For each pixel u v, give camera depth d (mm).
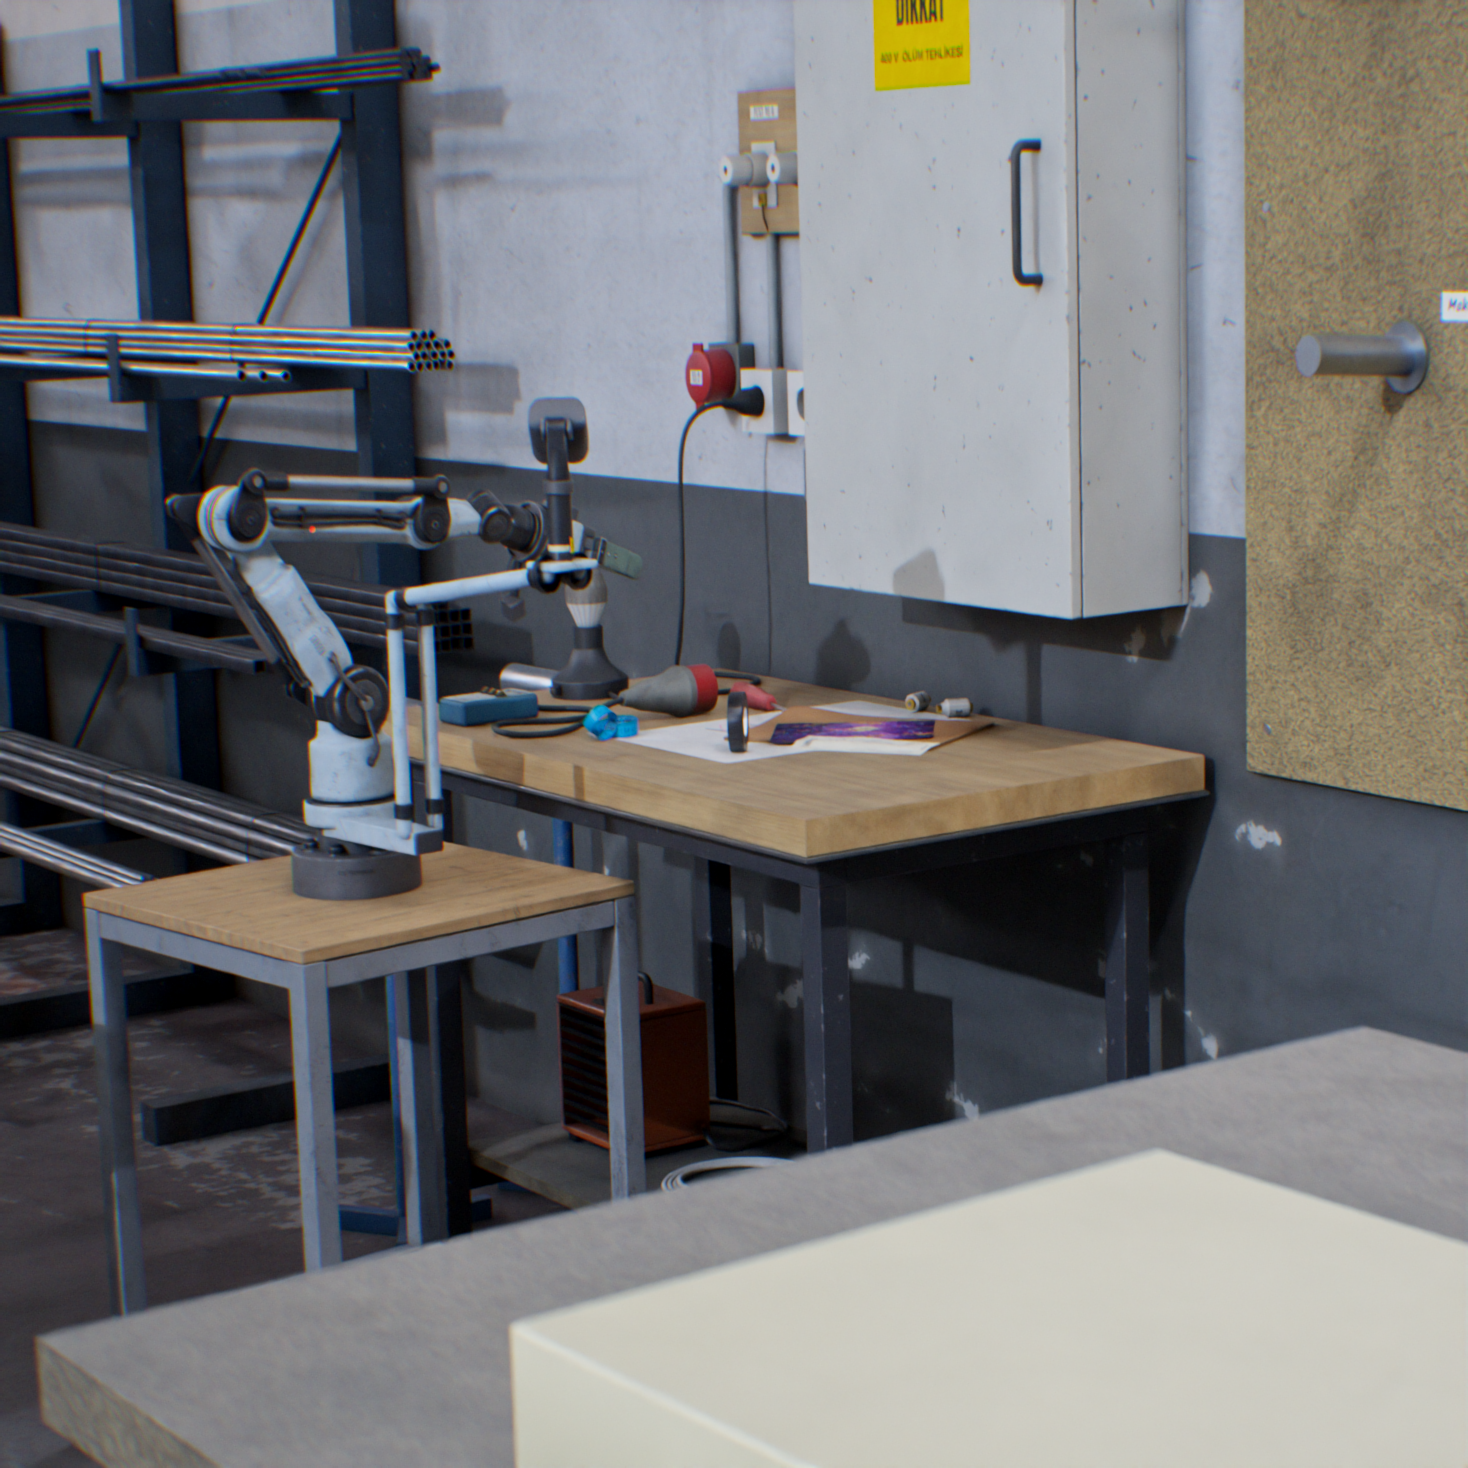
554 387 5189
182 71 6168
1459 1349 696
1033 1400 673
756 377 4637
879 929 4639
